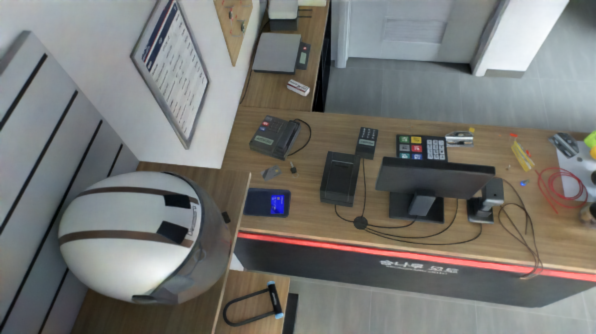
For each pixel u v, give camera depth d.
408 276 2.000
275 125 1.811
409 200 1.601
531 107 2.915
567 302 2.231
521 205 1.578
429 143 1.719
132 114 1.032
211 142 1.634
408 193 1.513
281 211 1.637
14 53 0.644
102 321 0.848
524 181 1.626
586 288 1.739
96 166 0.875
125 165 0.988
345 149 1.772
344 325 2.257
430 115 2.946
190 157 1.434
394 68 3.205
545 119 2.853
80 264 0.679
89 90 0.857
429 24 2.900
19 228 0.683
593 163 1.646
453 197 1.484
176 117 1.271
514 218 1.553
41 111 0.707
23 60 0.658
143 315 0.848
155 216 0.689
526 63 2.927
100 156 0.886
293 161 1.760
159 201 0.705
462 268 1.758
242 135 1.852
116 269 0.669
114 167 0.942
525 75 3.069
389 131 1.803
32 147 0.694
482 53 2.906
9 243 0.666
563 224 1.527
